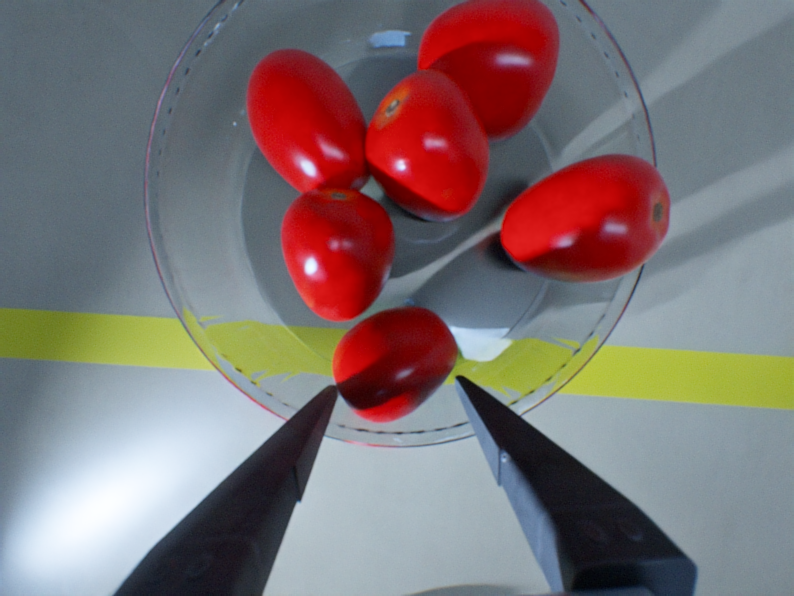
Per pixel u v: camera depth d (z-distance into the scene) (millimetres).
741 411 182
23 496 196
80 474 195
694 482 184
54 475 195
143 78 181
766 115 173
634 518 62
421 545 191
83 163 184
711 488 184
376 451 189
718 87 173
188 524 68
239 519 68
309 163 127
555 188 119
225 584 55
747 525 185
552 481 74
